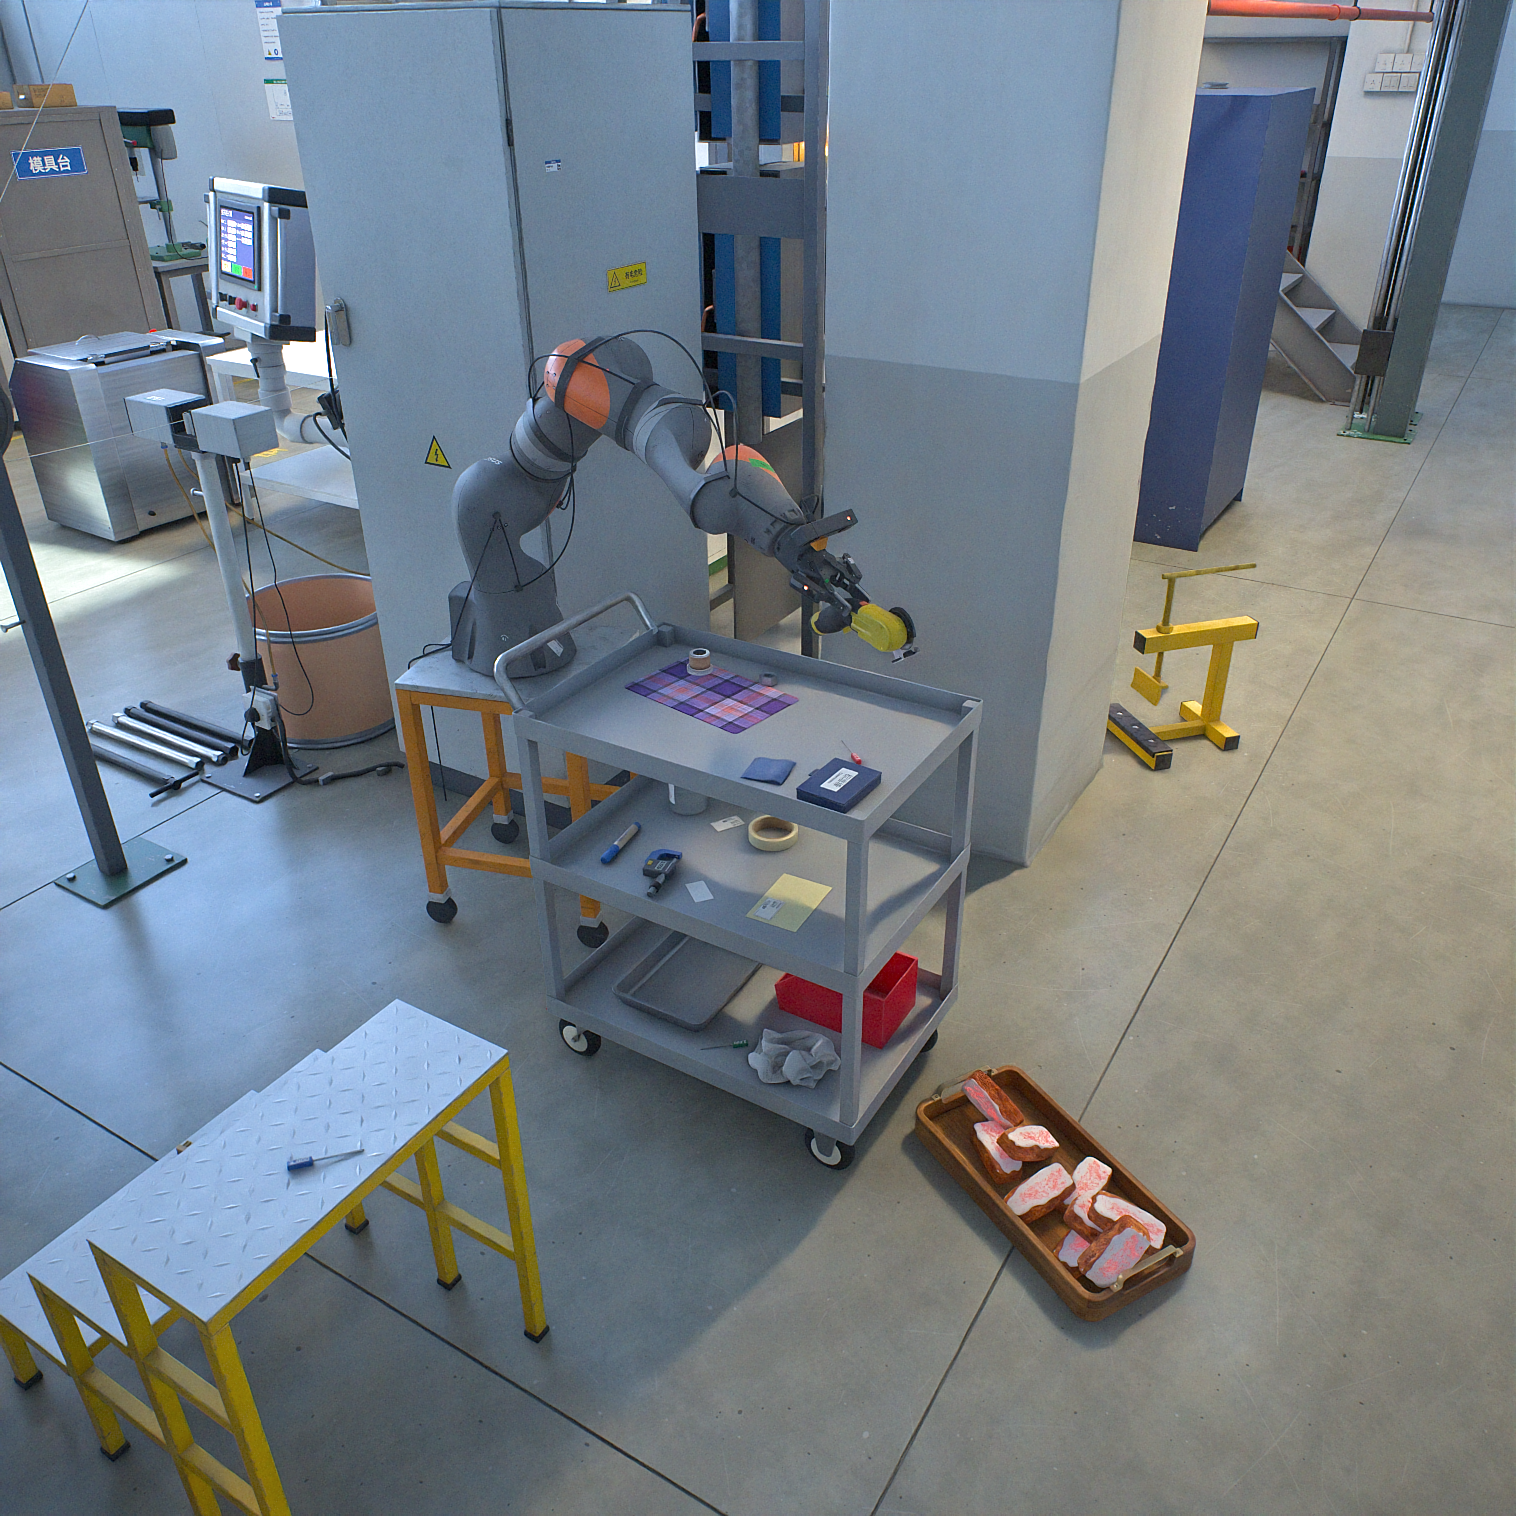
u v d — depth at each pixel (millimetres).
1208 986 2784
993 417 2733
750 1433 1903
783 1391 1961
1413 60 6898
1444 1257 2162
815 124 3057
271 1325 2072
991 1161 2306
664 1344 2034
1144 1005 2732
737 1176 2333
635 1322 2070
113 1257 1471
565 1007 2500
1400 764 3618
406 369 2908
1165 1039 2639
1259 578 4863
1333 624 4478
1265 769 3601
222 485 5666
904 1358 2008
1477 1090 2502
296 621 3997
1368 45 7008
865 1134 2419
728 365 3633
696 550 3471
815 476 3480
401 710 2732
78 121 6750
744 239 3343
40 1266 1700
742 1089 2316
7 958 2916
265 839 3341
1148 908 3035
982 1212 2256
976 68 2453
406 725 2748
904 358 2784
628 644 2464
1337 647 4310
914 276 2693
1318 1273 2137
